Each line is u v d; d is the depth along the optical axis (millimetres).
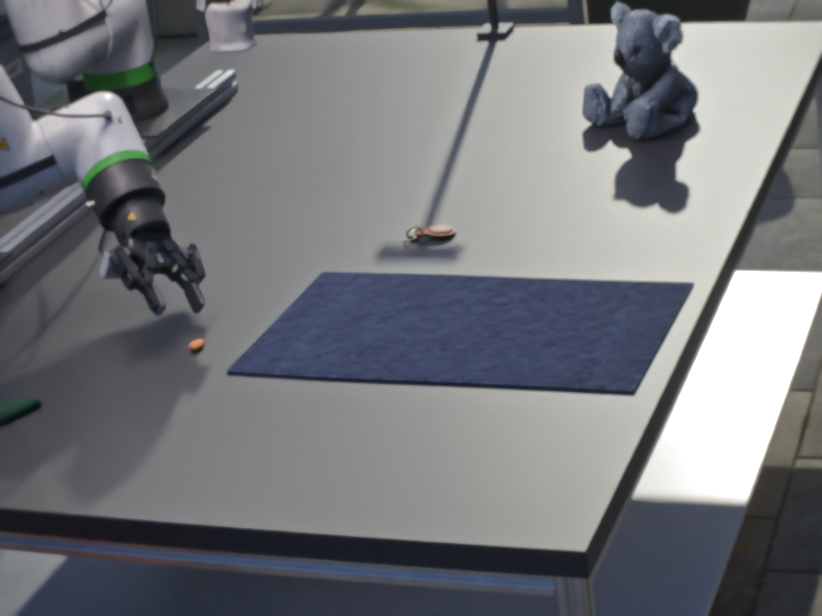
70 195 3060
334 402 2344
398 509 2085
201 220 2987
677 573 2826
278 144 3275
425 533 2030
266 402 2369
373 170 3089
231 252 2845
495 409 2270
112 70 3312
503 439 2199
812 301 3620
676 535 2924
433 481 2131
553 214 2811
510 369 2354
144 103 3349
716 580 2793
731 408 3275
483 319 2499
